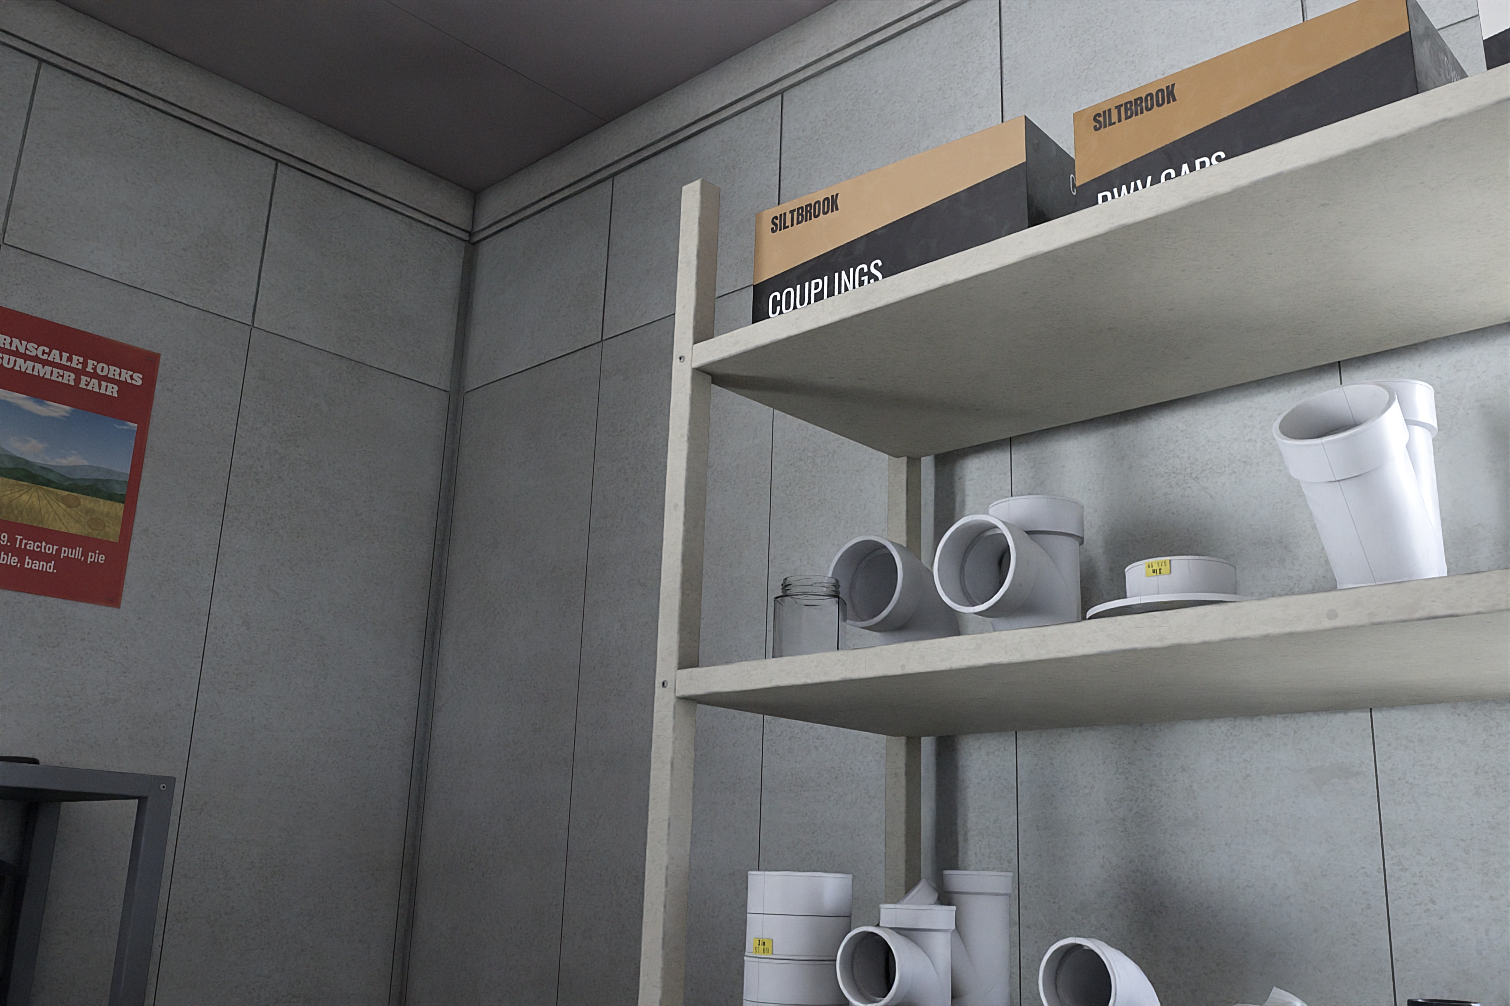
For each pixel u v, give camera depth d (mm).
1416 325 1267
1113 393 1465
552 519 2301
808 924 1251
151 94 2222
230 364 2263
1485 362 1310
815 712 1417
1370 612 895
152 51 2232
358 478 2408
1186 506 1497
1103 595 1543
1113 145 1221
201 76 2290
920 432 1610
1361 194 1038
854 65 2031
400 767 2373
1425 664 1028
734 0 2079
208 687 2144
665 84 2304
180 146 2257
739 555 1968
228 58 2267
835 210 1434
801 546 1887
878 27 1992
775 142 2117
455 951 2218
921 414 1550
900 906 1217
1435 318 1250
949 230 1328
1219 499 1471
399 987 2300
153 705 2075
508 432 2453
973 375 1429
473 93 2349
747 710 1420
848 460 1862
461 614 2425
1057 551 1407
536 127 2449
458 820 2293
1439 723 1266
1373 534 1133
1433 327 1270
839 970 1194
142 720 2059
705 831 1890
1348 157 987
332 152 2459
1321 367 1425
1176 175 1168
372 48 2229
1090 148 1238
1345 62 1082
